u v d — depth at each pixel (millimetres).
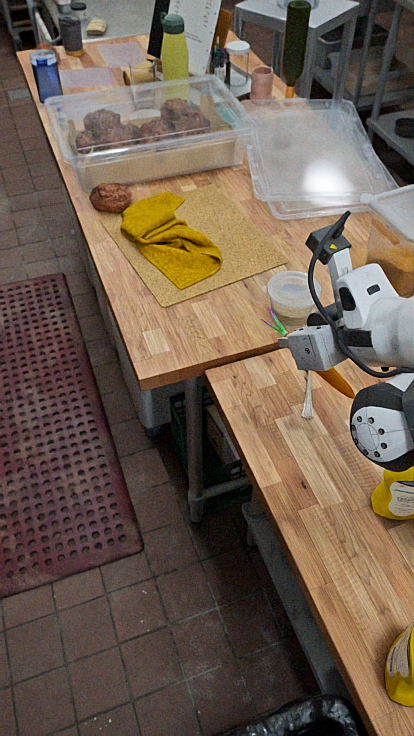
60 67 2231
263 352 1299
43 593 1829
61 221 3119
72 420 2247
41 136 3720
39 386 2375
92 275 2380
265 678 1672
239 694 1645
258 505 1654
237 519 1992
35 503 2017
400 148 3144
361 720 909
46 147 3627
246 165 1771
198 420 1481
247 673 1680
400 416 598
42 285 2761
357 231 1554
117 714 1613
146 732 1585
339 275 746
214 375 1251
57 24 2578
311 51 2636
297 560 984
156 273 1435
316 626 1506
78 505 2026
